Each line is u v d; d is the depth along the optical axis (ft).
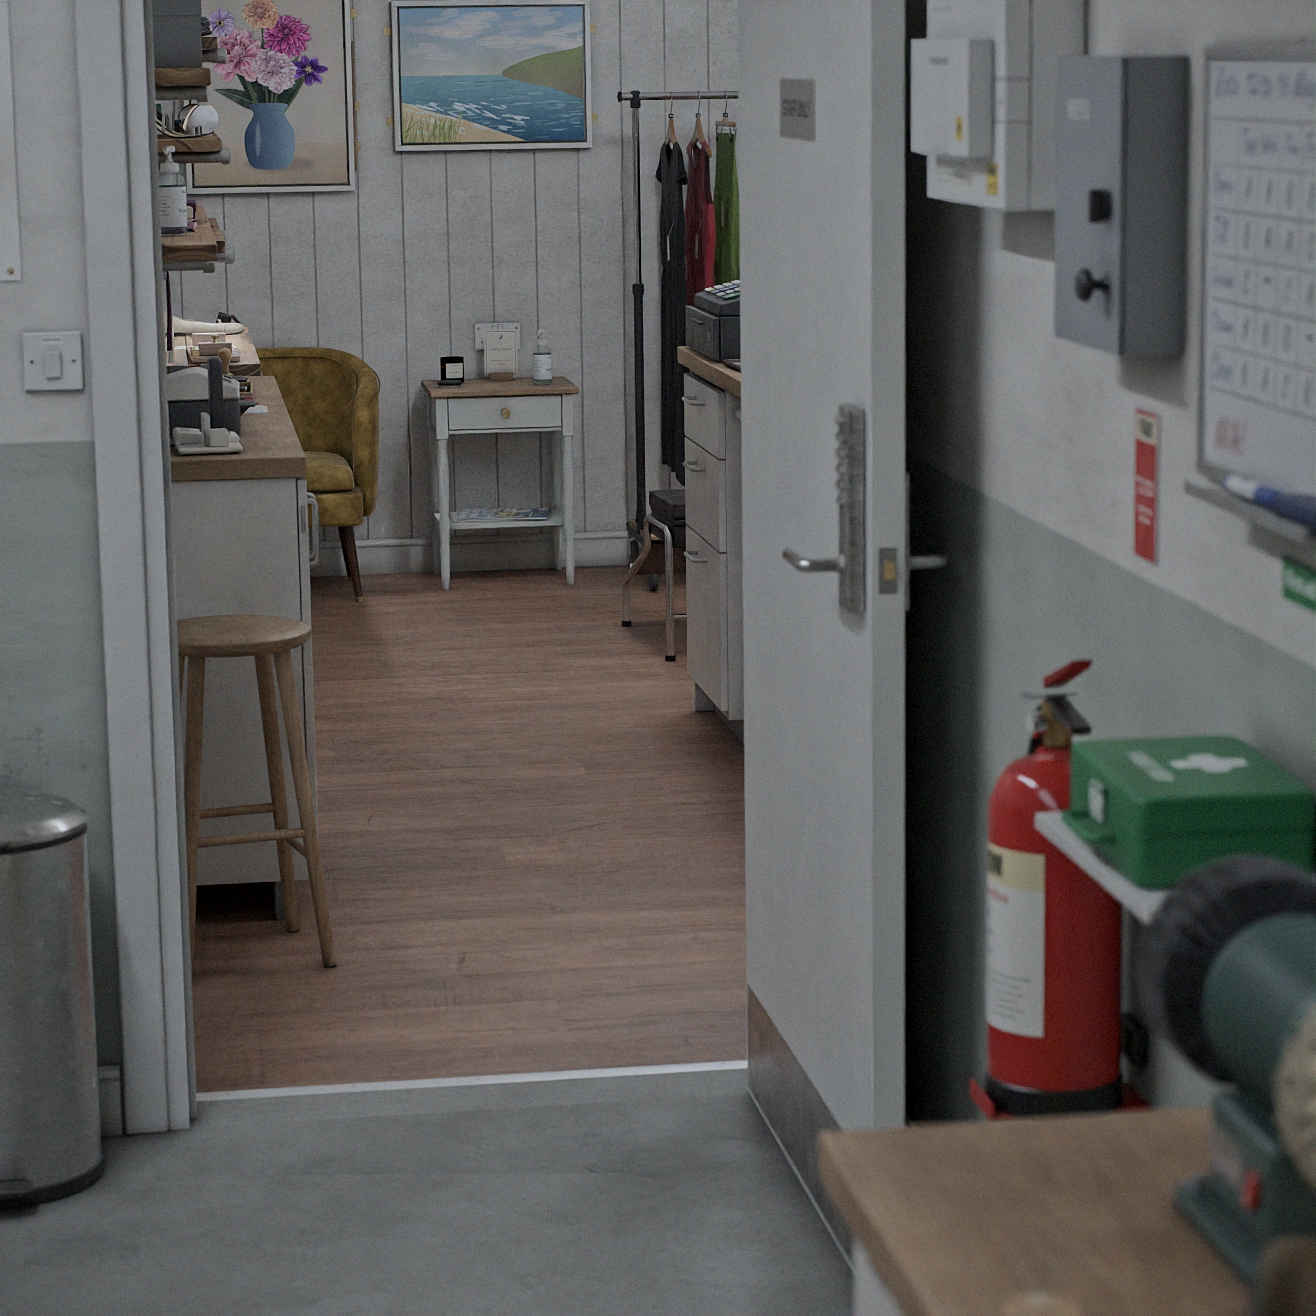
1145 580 11.474
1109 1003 11.522
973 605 13.949
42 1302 14.396
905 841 15.446
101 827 16.363
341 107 33.395
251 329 33.758
